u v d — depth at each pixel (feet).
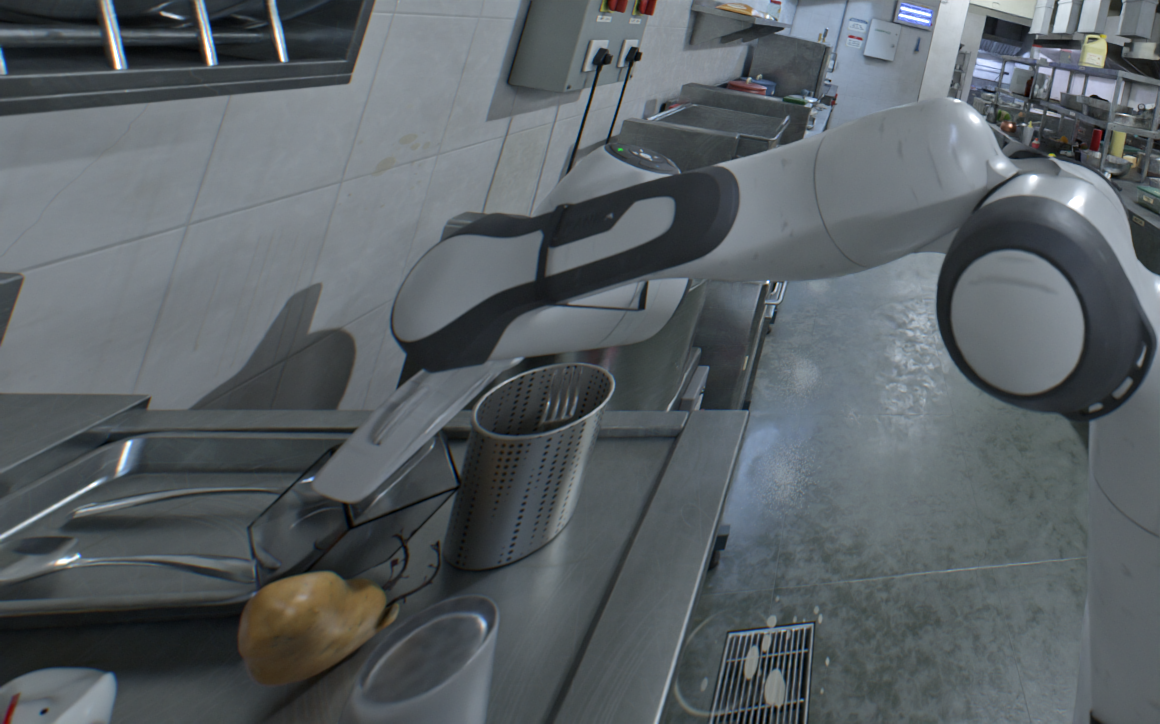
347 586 1.245
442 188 3.464
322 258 2.723
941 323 0.824
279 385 2.658
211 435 1.637
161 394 2.152
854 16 19.703
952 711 3.573
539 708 1.262
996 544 4.899
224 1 1.330
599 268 1.011
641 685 1.312
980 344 0.766
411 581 1.455
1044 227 0.806
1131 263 0.931
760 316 4.579
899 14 19.975
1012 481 5.694
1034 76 15.019
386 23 2.760
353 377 3.112
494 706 1.248
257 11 1.451
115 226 1.883
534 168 4.499
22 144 1.620
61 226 1.747
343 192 2.751
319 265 2.716
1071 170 1.094
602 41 4.300
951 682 3.737
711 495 1.861
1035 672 3.918
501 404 1.712
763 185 1.092
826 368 6.897
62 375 1.839
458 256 1.071
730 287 4.372
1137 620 0.845
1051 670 3.955
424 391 1.222
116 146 1.834
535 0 3.893
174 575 1.354
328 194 2.670
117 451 1.549
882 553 4.569
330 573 1.205
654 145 5.273
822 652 3.745
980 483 5.570
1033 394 0.762
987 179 1.087
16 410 1.583
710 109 6.717
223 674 1.203
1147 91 28.079
